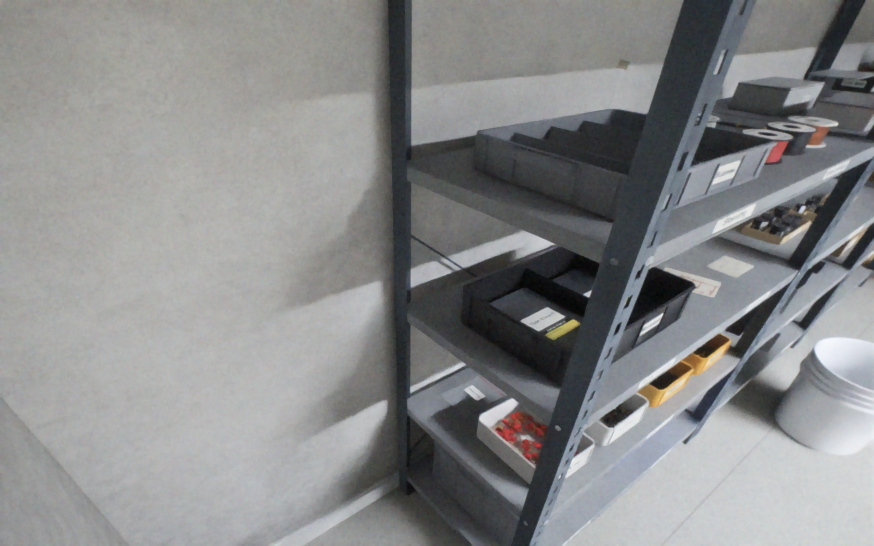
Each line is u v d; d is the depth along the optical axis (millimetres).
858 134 1028
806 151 900
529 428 1106
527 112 948
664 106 429
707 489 1488
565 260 1087
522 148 664
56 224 565
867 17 1771
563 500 973
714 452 1610
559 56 918
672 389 1198
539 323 877
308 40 626
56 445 718
